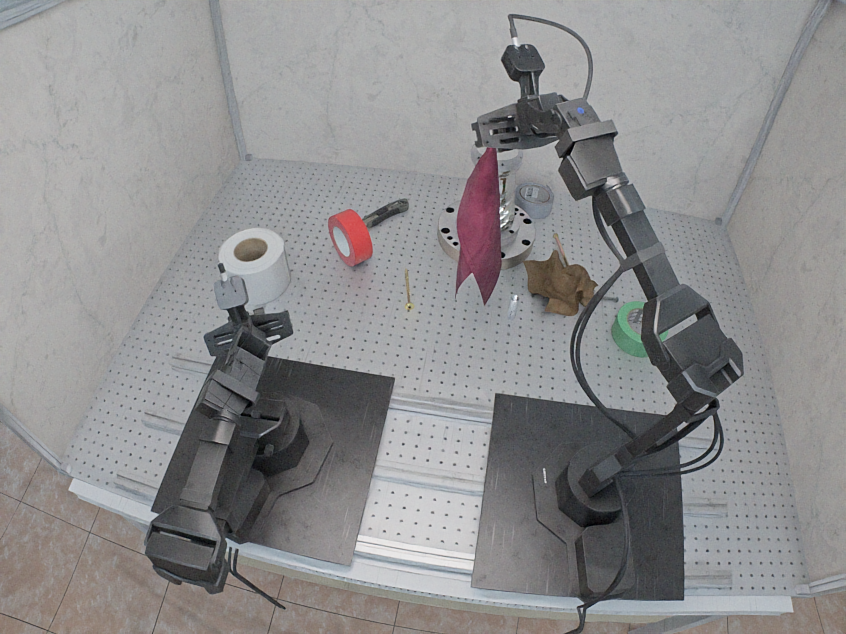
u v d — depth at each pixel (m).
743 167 1.281
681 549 0.797
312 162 1.569
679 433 0.645
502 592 0.800
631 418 0.974
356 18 1.192
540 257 1.311
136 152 1.049
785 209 1.076
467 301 1.211
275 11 1.197
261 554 0.833
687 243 1.376
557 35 1.138
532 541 0.822
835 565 0.713
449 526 0.875
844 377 0.792
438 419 1.011
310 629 1.498
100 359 1.037
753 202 1.254
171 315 1.169
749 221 1.275
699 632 1.448
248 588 1.575
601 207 0.571
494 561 0.800
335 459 0.916
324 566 0.826
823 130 0.906
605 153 0.560
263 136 1.520
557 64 1.199
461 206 0.895
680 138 1.272
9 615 1.407
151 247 1.186
